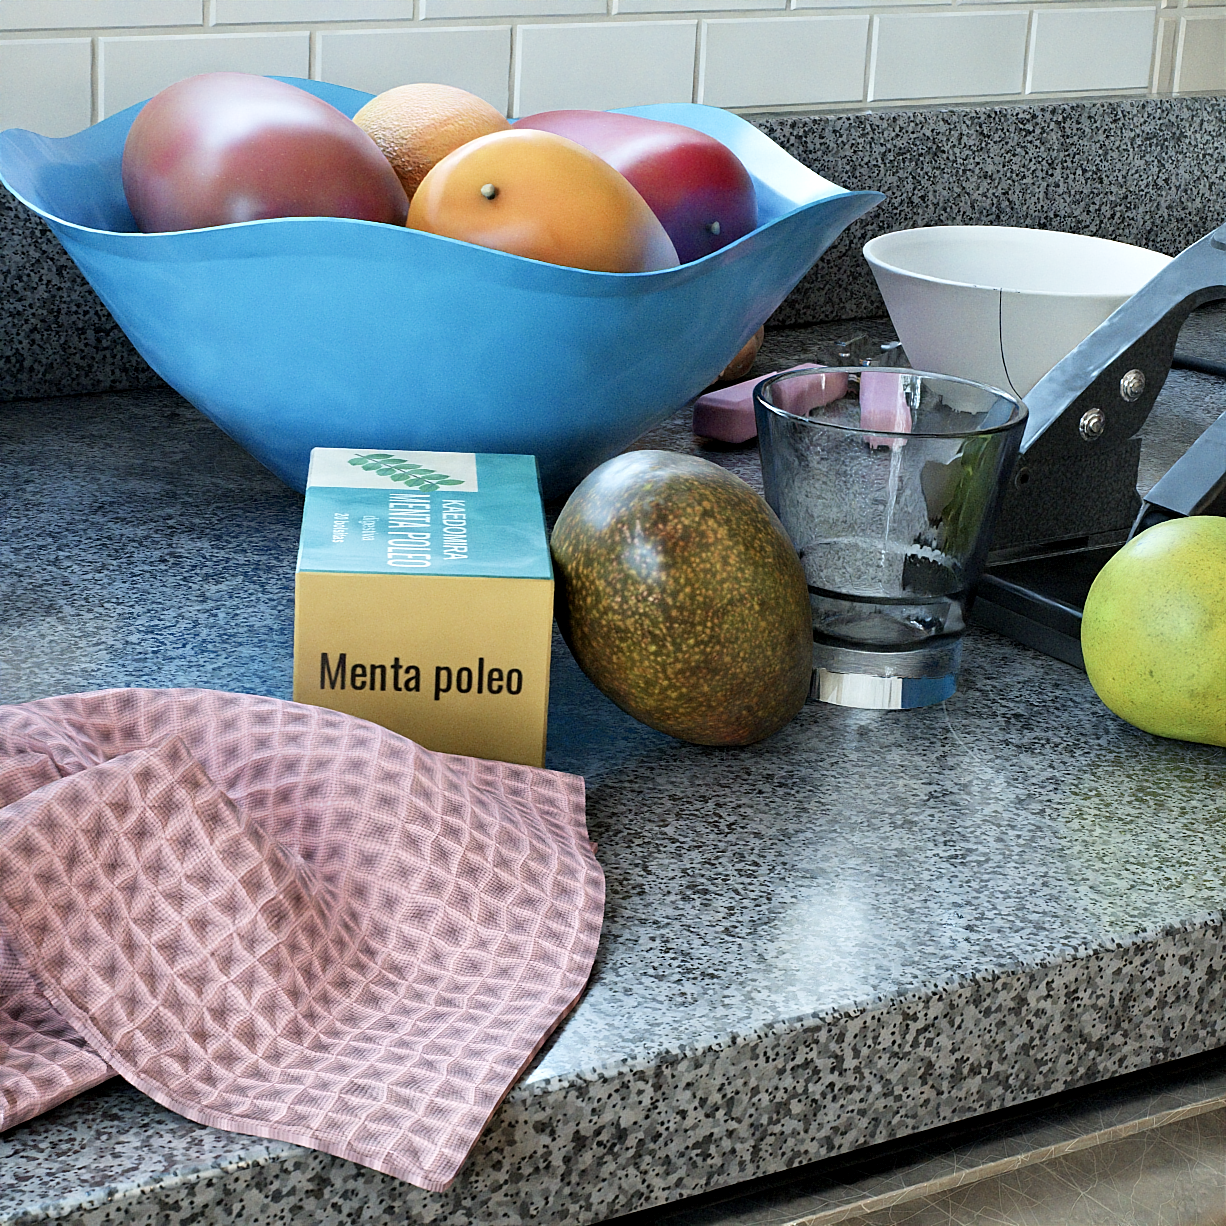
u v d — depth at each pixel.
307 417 1.042
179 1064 0.670
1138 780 0.891
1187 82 1.564
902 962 0.760
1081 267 1.331
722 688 0.861
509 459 0.957
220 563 1.042
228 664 0.944
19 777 0.709
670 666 0.853
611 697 0.877
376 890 0.739
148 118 1.049
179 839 0.689
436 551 0.860
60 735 0.737
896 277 1.248
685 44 1.385
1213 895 0.811
